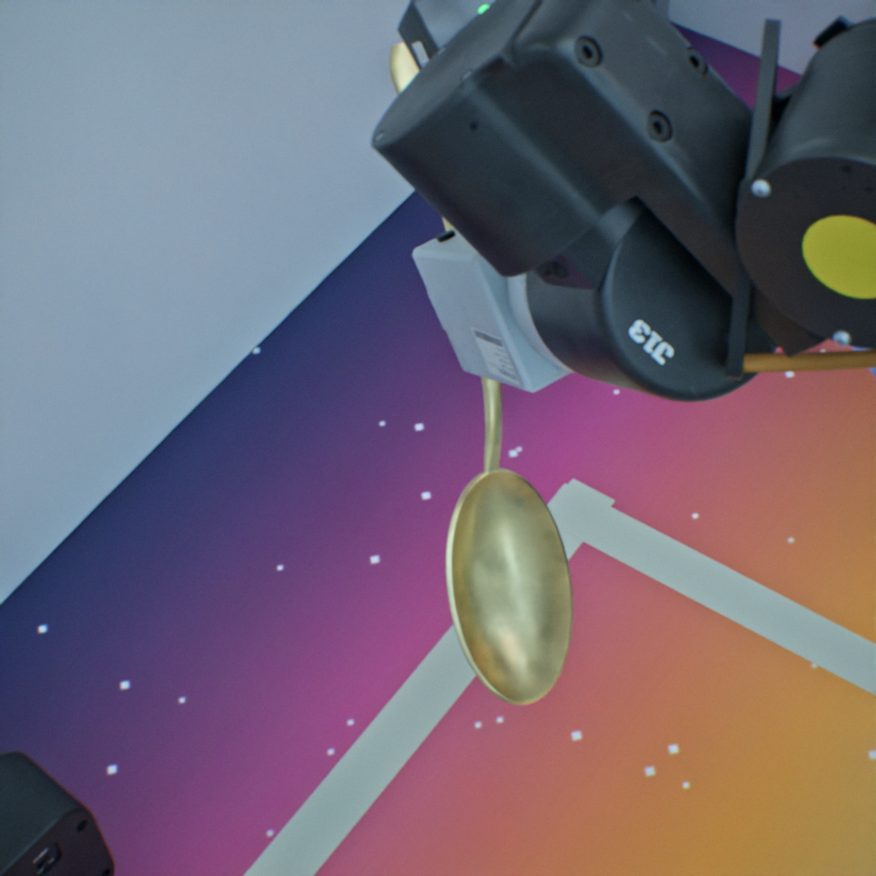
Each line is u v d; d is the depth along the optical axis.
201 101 0.761
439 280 0.534
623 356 0.434
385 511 0.823
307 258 0.896
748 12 1.004
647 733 0.742
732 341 0.422
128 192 0.746
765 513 0.812
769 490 0.820
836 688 0.751
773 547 0.800
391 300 0.908
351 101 0.864
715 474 0.828
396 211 0.950
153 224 0.771
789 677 0.756
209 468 0.843
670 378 0.438
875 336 0.391
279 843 0.716
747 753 0.733
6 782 0.652
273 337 0.895
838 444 0.836
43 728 0.755
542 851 0.709
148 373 0.820
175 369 0.838
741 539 0.803
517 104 0.403
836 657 0.760
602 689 0.757
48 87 0.672
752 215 0.381
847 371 0.865
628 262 0.431
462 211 0.424
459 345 0.549
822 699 0.748
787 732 0.739
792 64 1.010
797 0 0.975
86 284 0.749
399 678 0.765
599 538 0.807
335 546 0.811
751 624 0.774
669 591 0.787
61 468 0.793
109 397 0.801
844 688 0.751
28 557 0.801
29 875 0.647
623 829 0.714
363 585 0.797
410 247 0.932
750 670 0.759
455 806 0.724
